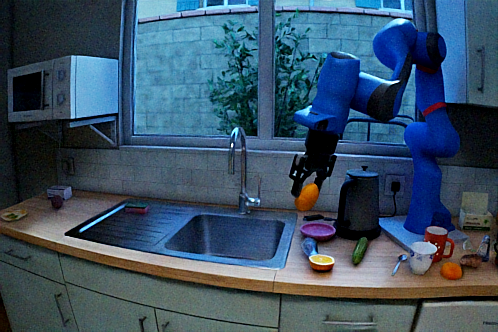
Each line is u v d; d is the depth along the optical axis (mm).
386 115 733
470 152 1240
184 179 1543
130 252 1019
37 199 1495
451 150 974
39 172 1767
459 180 1267
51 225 1182
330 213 1406
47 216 1275
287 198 1454
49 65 1193
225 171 1492
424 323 812
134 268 973
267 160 1442
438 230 959
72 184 1705
